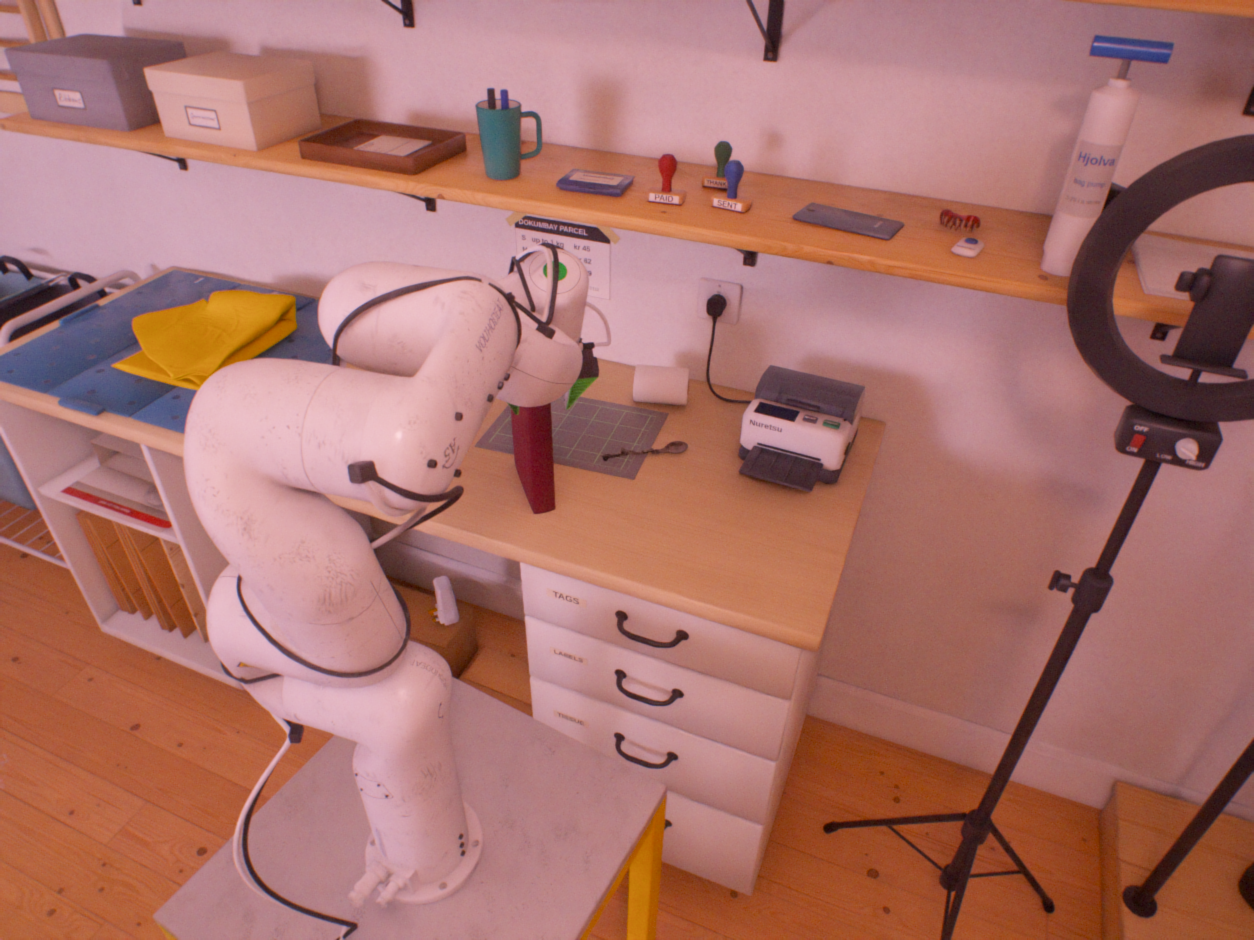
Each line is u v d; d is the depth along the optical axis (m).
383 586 0.628
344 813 0.944
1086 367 1.402
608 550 1.293
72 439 1.949
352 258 1.892
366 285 0.595
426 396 0.521
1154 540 1.524
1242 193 1.182
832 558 1.287
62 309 2.256
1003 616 1.746
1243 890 1.610
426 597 2.205
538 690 1.504
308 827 0.929
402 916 0.853
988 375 1.476
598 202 1.293
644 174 1.409
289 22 1.622
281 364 0.545
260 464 0.535
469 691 1.085
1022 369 1.447
